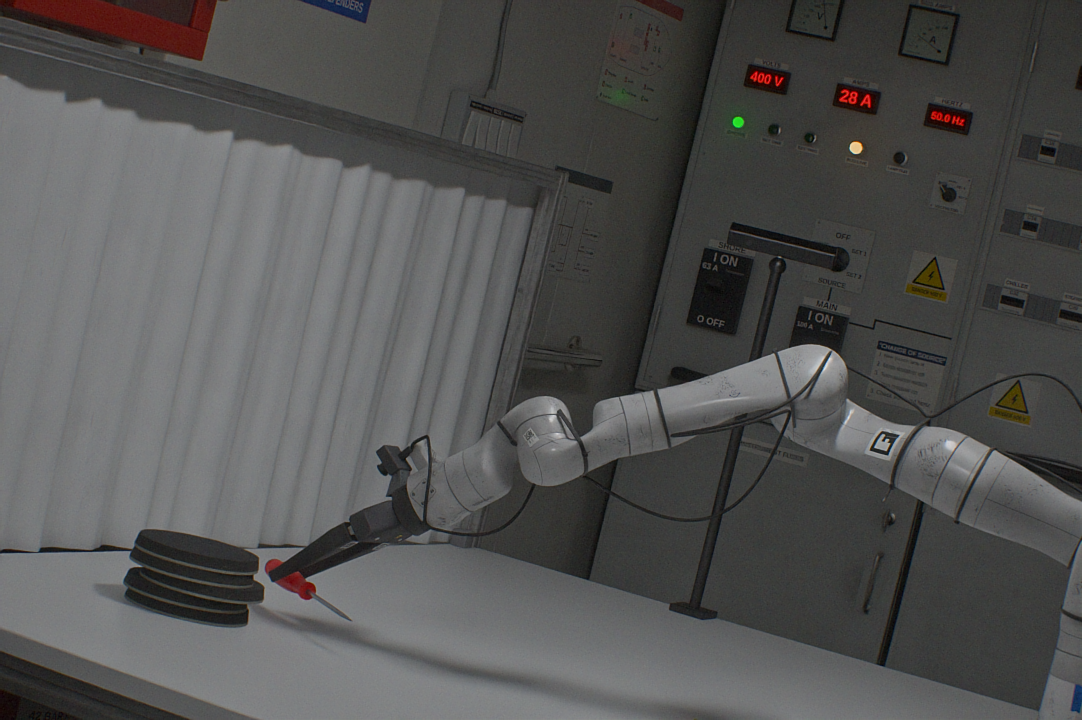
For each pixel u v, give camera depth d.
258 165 3.613
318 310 3.866
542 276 4.400
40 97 3.127
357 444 4.051
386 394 4.127
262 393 3.768
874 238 5.671
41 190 3.165
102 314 3.373
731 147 5.803
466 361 4.305
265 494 3.814
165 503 3.599
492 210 4.279
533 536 5.695
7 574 3.114
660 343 5.847
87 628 2.910
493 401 4.403
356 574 3.806
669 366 5.837
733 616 5.754
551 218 4.378
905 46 5.660
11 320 3.166
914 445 3.125
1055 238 5.519
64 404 3.313
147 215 3.398
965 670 5.552
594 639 3.734
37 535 3.317
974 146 5.595
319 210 3.778
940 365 5.603
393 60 4.525
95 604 3.066
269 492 3.828
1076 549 3.073
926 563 5.595
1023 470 3.103
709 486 5.787
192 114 3.429
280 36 4.173
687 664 3.706
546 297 5.462
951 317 5.599
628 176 5.695
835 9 5.724
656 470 5.836
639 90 5.629
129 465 3.515
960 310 5.588
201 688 2.743
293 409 3.872
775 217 5.758
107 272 3.360
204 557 3.104
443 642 3.403
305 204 3.751
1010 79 5.570
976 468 3.085
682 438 3.159
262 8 4.103
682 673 3.616
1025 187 5.549
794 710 3.523
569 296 5.564
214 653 2.951
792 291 5.736
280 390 3.793
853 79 5.703
